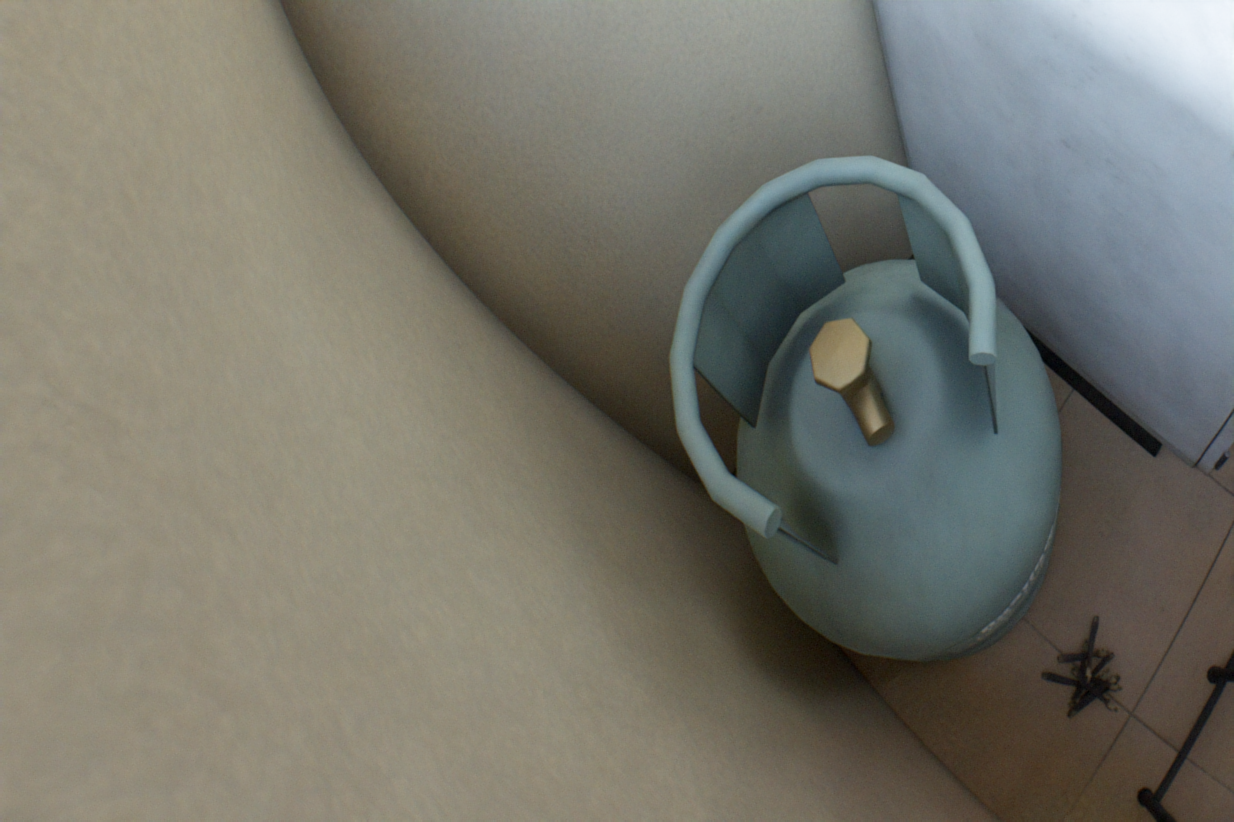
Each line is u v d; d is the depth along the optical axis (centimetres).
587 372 47.5
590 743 15.9
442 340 25.1
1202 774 59.5
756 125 56.2
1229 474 81.3
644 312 51.8
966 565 38.9
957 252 35.6
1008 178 63.6
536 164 36.9
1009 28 49.1
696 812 18.6
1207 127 40.0
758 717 33.3
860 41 64.2
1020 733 63.7
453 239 31.6
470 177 31.8
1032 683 67.2
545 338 42.1
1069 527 78.3
